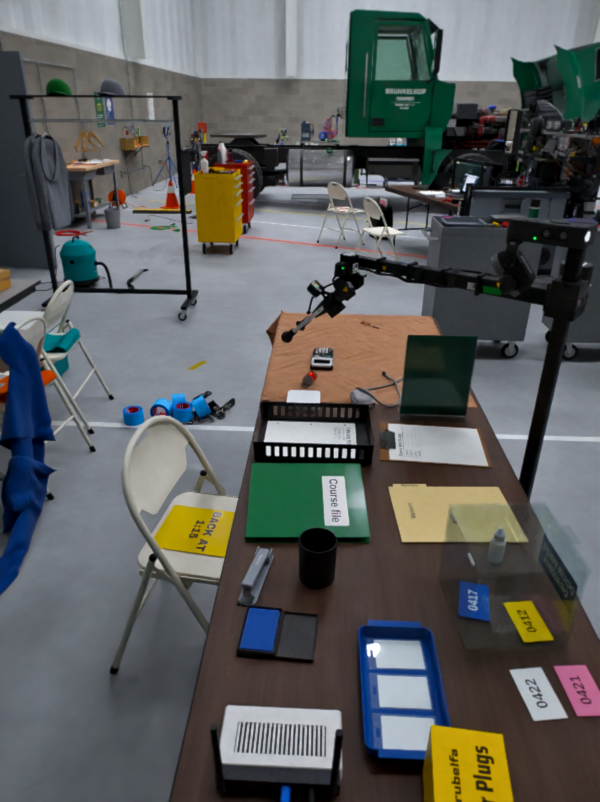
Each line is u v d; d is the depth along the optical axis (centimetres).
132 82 1211.8
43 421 265.4
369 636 111.9
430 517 145.5
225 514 193.5
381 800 85.8
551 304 151.9
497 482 160.0
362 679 100.9
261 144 1121.8
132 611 175.0
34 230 641.3
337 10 1766.7
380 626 111.3
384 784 87.9
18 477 246.5
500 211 555.8
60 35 902.5
